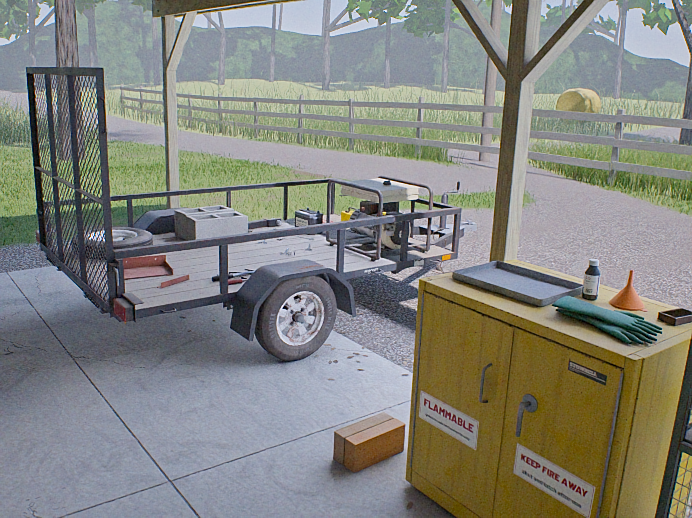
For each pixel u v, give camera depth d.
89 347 3.959
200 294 3.668
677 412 1.833
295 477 2.750
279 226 5.361
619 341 1.937
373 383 3.626
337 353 4.004
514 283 2.457
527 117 2.799
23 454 2.827
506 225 2.894
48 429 3.036
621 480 1.932
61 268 4.095
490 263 2.636
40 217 4.442
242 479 2.722
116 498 2.566
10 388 3.409
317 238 5.009
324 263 4.351
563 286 2.437
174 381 3.567
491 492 2.316
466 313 2.306
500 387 2.218
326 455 2.919
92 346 3.975
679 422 1.831
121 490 2.615
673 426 1.873
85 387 3.457
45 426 3.060
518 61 2.723
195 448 2.935
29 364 3.697
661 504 1.906
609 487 1.927
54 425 3.073
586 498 1.993
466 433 2.384
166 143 5.859
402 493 2.665
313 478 2.747
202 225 4.605
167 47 5.614
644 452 1.973
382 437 2.855
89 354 3.861
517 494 2.222
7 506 2.480
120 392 3.420
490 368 2.248
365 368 3.810
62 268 4.039
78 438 2.973
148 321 4.406
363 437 2.813
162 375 3.631
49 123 3.871
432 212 4.506
